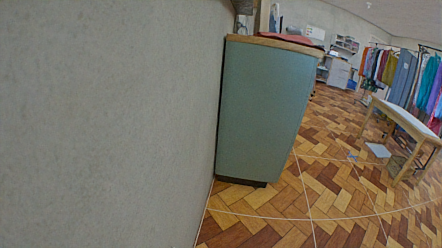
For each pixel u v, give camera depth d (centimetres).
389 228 51.4
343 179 95.5
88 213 8.6
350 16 321.3
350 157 118.8
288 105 63.6
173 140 26.0
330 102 259.0
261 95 63.8
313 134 150.2
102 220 10.2
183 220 38.2
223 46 57.9
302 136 145.0
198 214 60.9
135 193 15.9
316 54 51.2
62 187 6.5
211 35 37.7
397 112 88.1
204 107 44.7
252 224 69.2
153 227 20.7
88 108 8.7
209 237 62.1
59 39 5.0
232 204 79.3
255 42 53.9
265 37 57.9
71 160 7.4
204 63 36.7
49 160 5.6
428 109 73.4
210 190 86.4
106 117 10.7
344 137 150.2
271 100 64.0
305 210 75.6
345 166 108.1
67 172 7.0
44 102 5.1
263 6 67.8
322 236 60.1
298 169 105.3
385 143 142.2
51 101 5.6
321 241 57.7
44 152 5.3
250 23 409.4
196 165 45.7
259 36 58.0
